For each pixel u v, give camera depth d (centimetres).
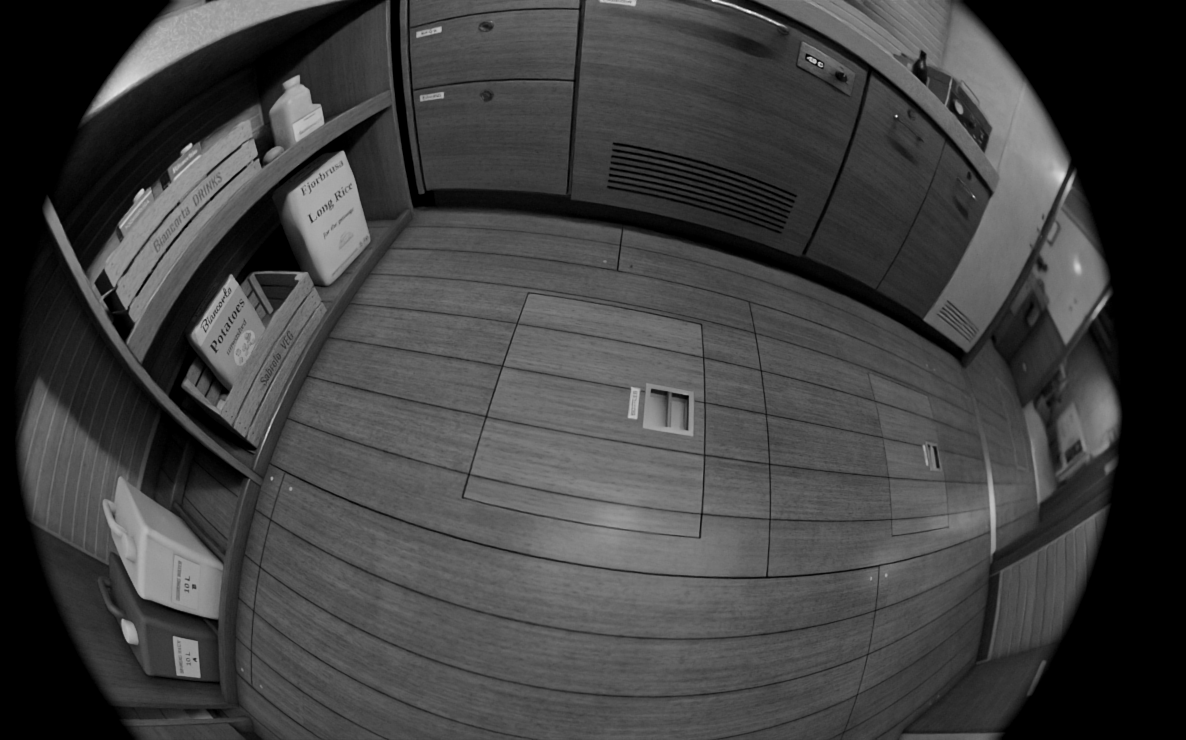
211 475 55.8
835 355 84.8
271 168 40.7
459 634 49.1
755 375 79.0
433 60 58.6
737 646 48.2
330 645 43.3
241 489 51.7
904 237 67.7
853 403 76.6
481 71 63.0
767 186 77.1
